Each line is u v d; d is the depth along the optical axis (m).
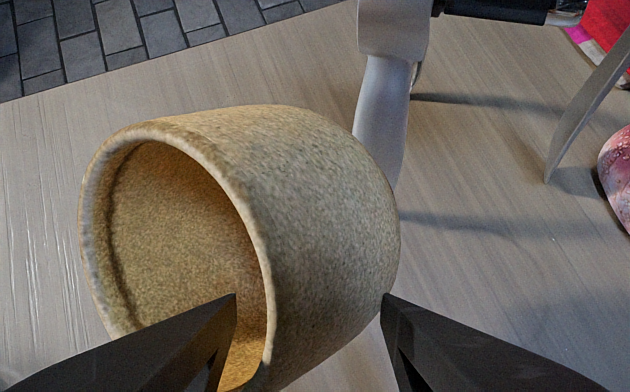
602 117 0.281
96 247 0.148
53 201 0.280
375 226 0.130
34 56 1.361
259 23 1.365
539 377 0.084
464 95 0.294
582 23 0.301
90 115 0.305
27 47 1.378
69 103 0.311
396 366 0.128
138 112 0.304
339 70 0.309
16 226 0.274
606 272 0.242
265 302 0.177
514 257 0.248
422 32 0.173
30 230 0.273
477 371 0.087
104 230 0.150
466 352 0.095
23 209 0.279
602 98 0.197
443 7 0.177
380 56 0.192
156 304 0.160
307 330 0.113
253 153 0.114
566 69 0.298
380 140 0.210
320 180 0.120
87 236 0.146
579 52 0.303
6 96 1.304
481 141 0.279
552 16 0.169
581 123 0.210
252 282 0.181
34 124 0.305
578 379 0.083
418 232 0.257
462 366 0.089
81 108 0.308
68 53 1.361
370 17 0.173
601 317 0.233
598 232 0.251
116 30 1.387
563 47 0.305
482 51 0.308
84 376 0.084
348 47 0.317
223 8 1.401
